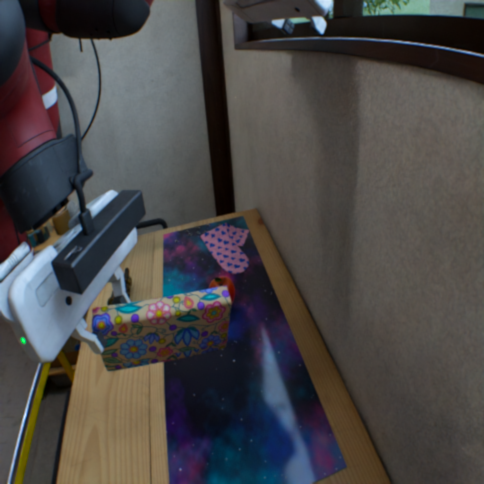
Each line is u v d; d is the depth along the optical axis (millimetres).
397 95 252
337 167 406
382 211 315
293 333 565
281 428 418
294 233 645
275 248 789
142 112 1264
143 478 365
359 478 340
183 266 760
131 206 284
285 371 499
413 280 273
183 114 1321
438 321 239
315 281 560
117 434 419
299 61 462
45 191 234
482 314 183
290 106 543
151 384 496
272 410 443
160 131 1326
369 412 393
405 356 297
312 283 578
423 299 260
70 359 1244
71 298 261
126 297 349
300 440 399
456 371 215
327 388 463
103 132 1250
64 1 222
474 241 187
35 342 213
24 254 228
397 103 255
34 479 965
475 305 191
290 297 643
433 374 249
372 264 352
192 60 1221
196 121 1352
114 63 1132
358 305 401
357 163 351
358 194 362
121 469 373
